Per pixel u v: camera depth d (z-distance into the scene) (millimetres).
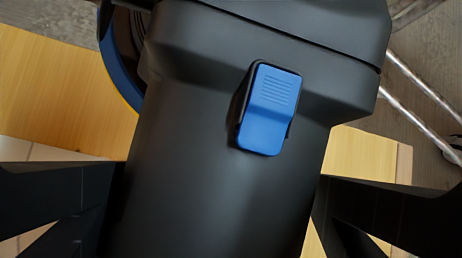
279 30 89
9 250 327
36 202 68
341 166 444
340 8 93
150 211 88
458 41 1691
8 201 60
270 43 88
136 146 99
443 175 1518
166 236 86
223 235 87
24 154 345
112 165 104
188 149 88
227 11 86
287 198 93
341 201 96
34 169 70
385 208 77
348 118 97
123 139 375
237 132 86
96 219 96
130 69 170
